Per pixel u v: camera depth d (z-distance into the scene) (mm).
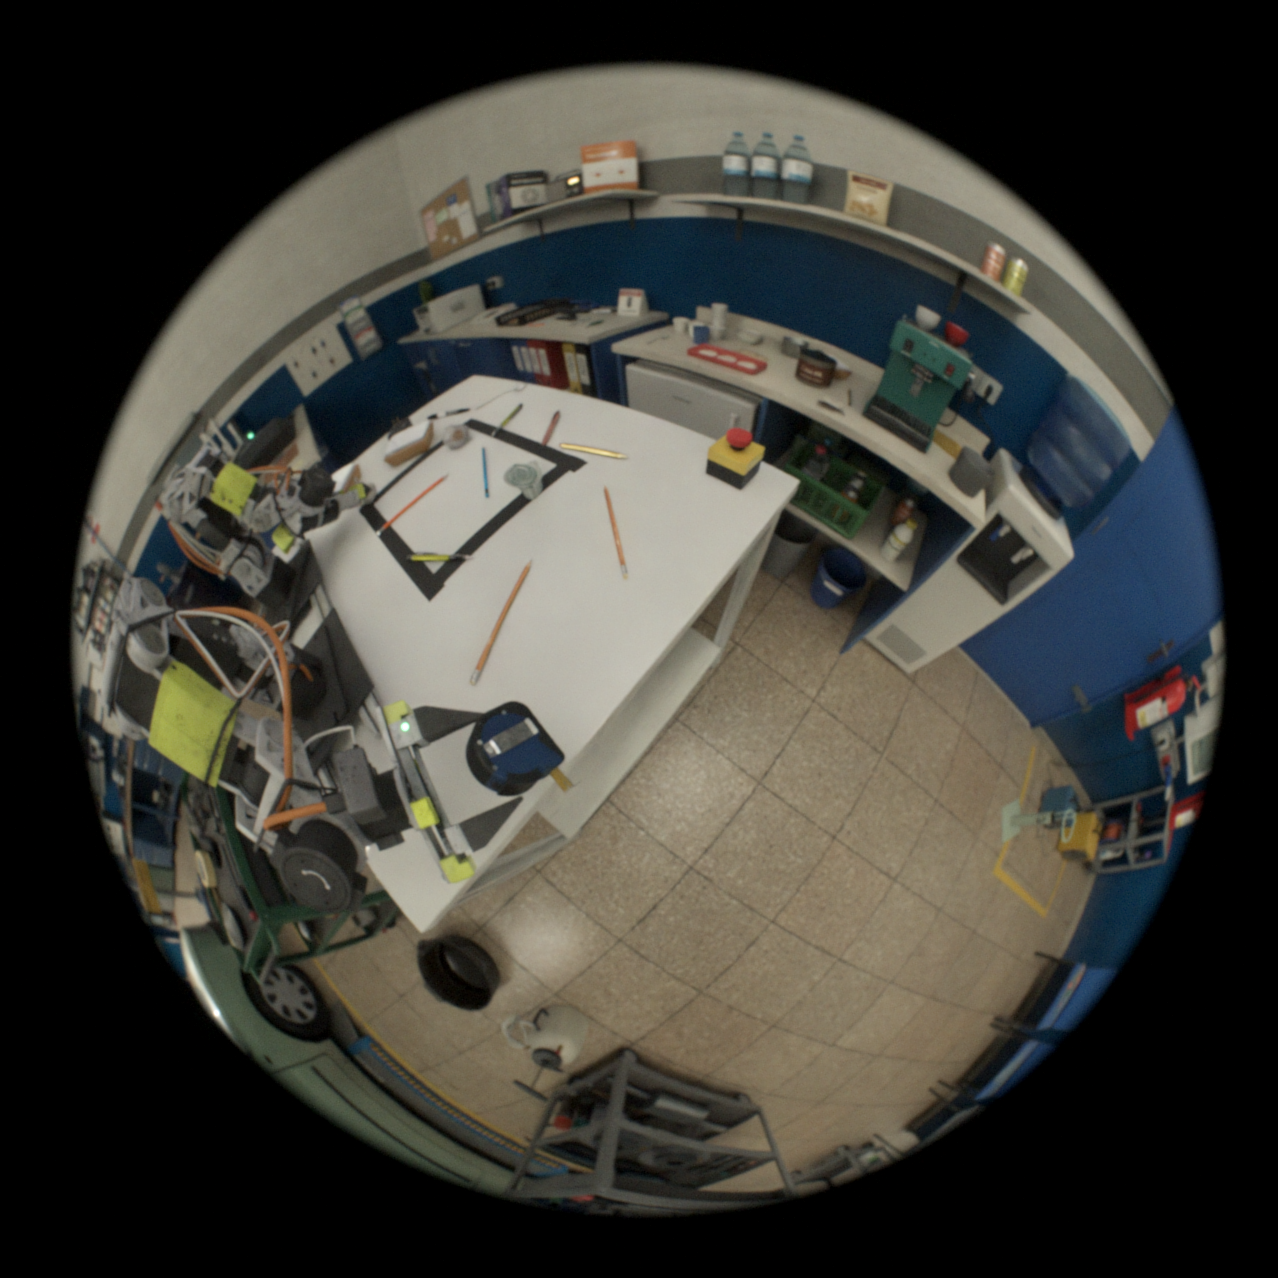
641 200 564
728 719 1260
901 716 1217
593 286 1092
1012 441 546
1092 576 493
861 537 963
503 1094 457
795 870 1008
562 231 813
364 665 399
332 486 366
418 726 234
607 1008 785
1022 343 276
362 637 418
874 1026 592
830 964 810
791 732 1226
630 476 519
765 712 1264
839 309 663
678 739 1237
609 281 1032
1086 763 735
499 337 1216
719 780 1169
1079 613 611
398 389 2008
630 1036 717
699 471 521
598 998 807
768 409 780
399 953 813
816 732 1220
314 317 854
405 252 980
